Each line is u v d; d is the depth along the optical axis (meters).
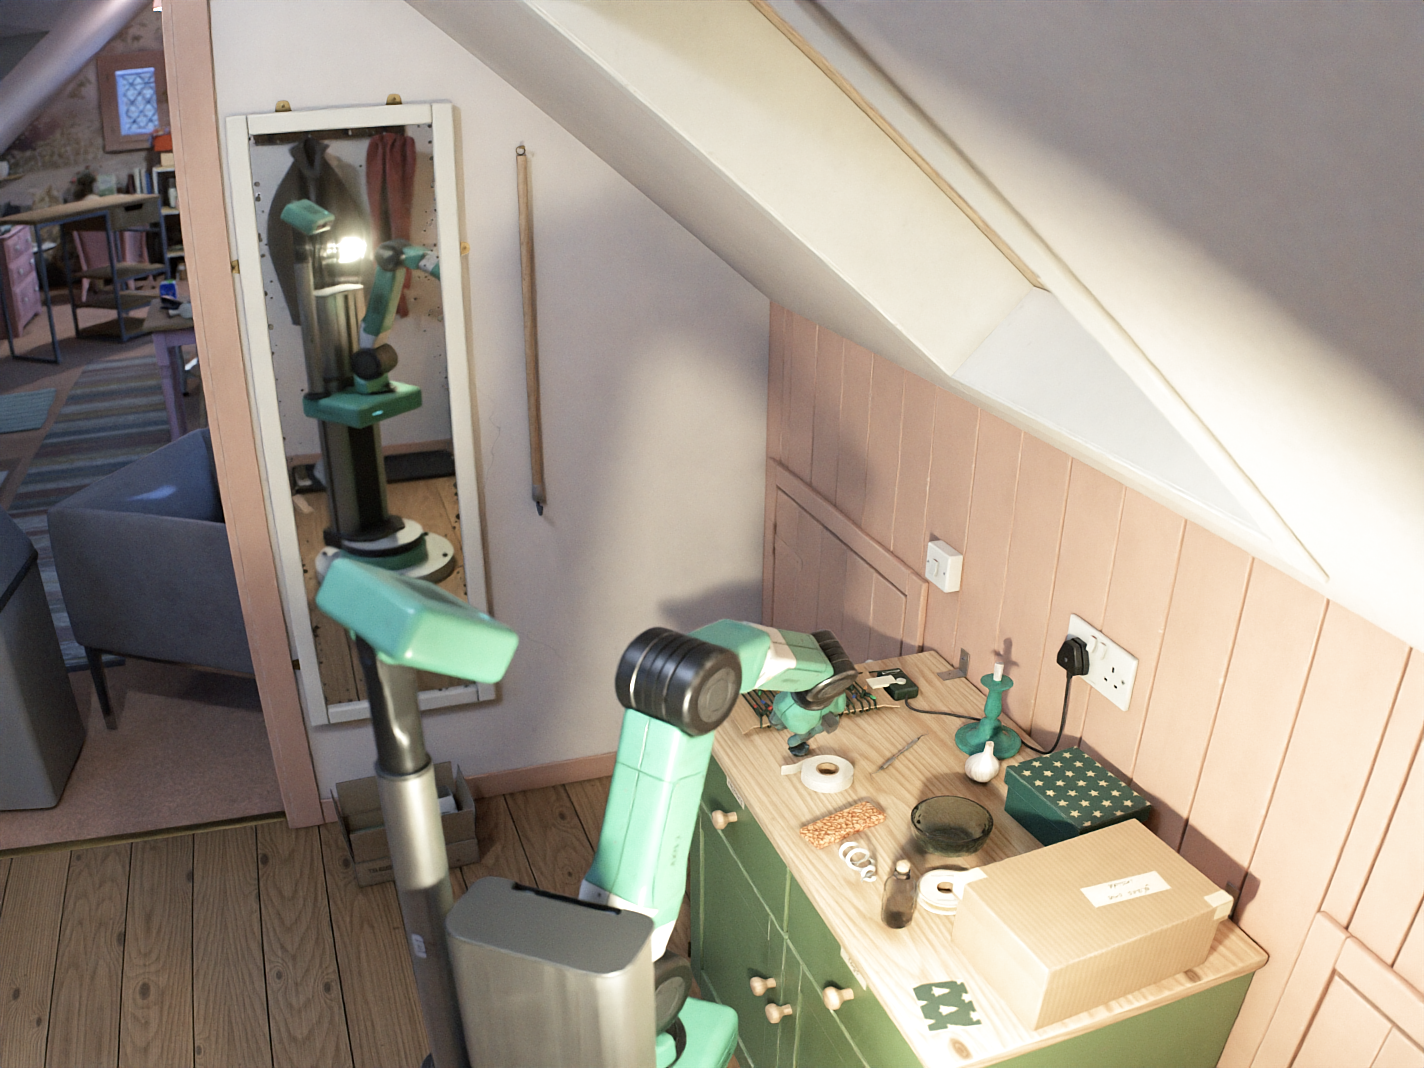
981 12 0.578
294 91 2.087
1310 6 0.376
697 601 2.856
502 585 2.666
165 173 9.343
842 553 2.389
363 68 2.112
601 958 1.006
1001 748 1.776
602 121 1.852
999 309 1.698
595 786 2.933
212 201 2.108
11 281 7.483
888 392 2.132
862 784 1.714
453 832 2.576
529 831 2.757
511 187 2.303
